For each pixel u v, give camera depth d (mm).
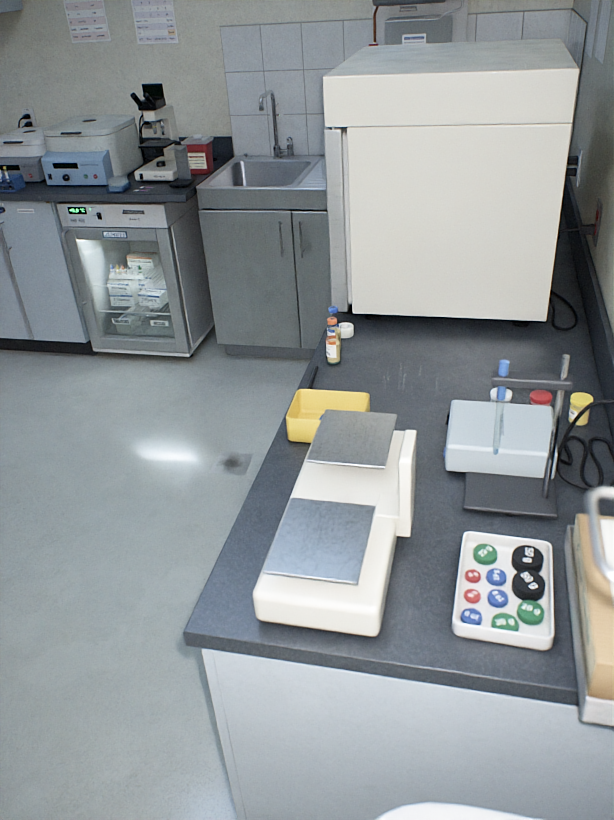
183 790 1792
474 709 1023
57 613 2315
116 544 2577
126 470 2955
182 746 1893
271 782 1256
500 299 1810
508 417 1389
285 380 3508
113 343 3730
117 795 1791
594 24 2285
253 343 3609
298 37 3343
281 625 1077
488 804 1142
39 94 3781
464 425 1375
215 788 1791
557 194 1644
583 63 2516
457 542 1205
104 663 2136
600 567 475
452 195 1699
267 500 1329
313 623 1044
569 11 3050
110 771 1846
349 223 1805
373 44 3221
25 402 3479
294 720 1138
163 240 3342
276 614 1052
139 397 3454
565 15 3061
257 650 1063
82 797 1792
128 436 3170
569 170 2418
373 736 1113
